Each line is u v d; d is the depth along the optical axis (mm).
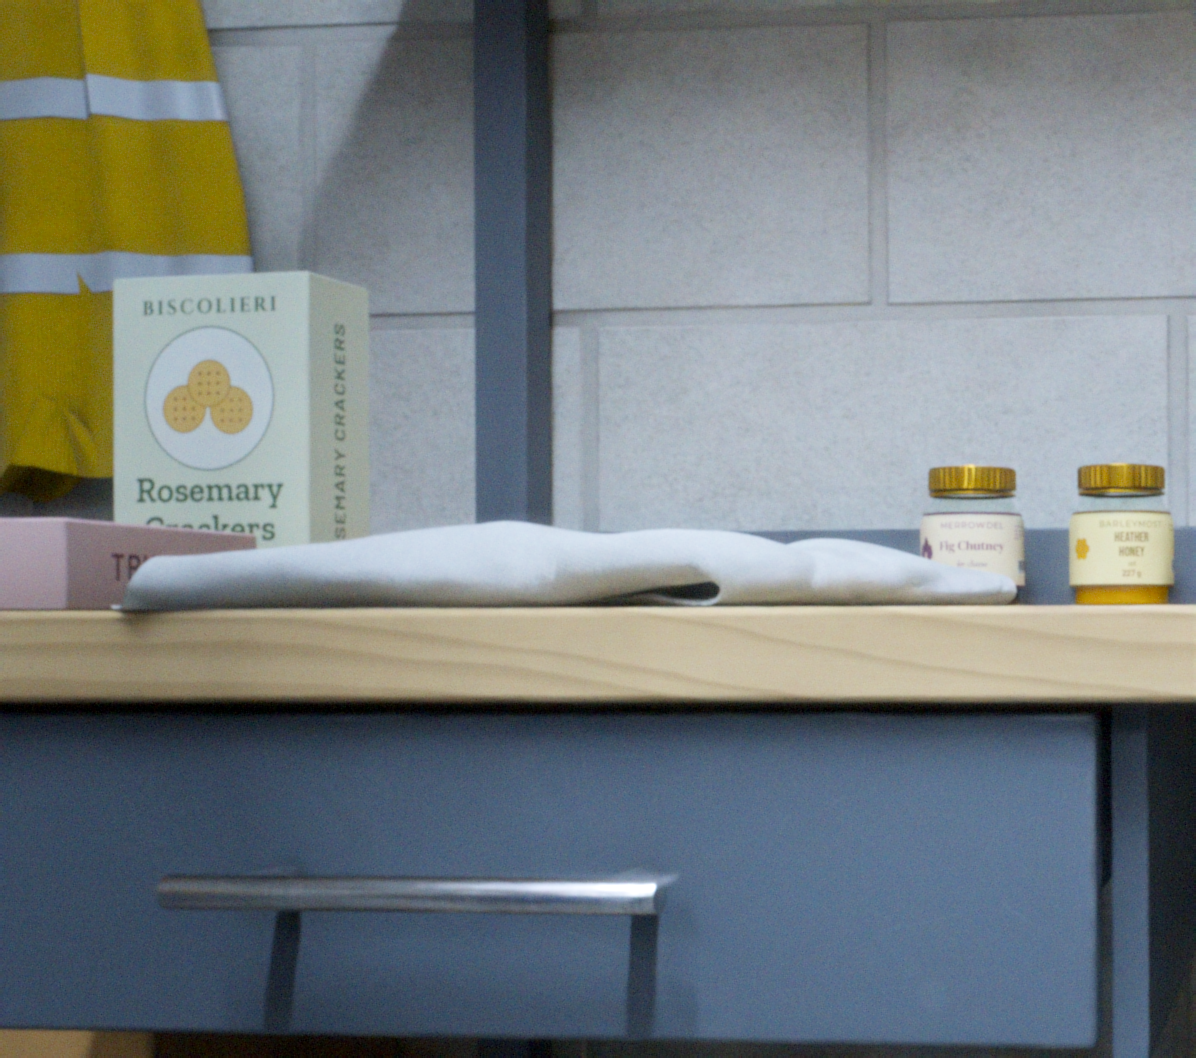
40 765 615
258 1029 608
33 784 615
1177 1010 1278
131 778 612
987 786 584
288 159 1339
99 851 613
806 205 1302
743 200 1306
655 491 1312
